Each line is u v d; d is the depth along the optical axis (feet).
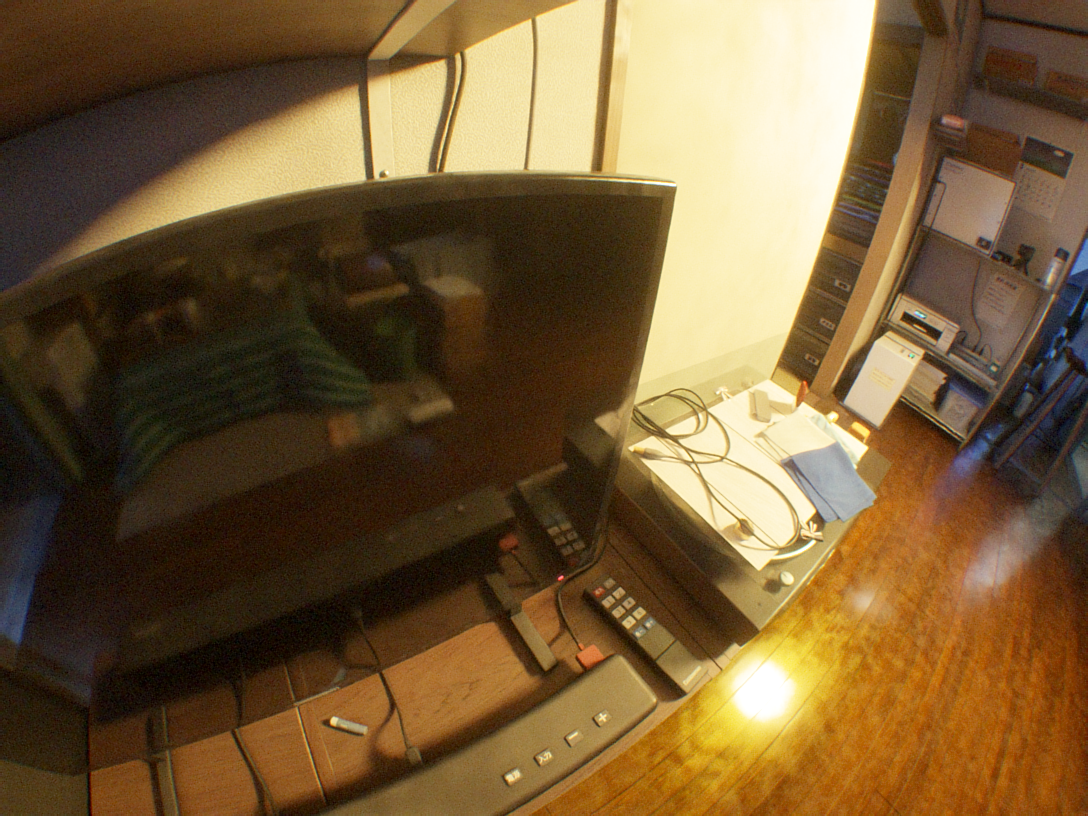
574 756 0.966
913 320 5.423
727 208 1.987
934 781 1.527
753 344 3.141
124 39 0.245
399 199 0.451
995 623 2.475
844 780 1.763
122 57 0.291
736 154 1.772
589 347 0.823
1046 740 1.344
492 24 0.596
